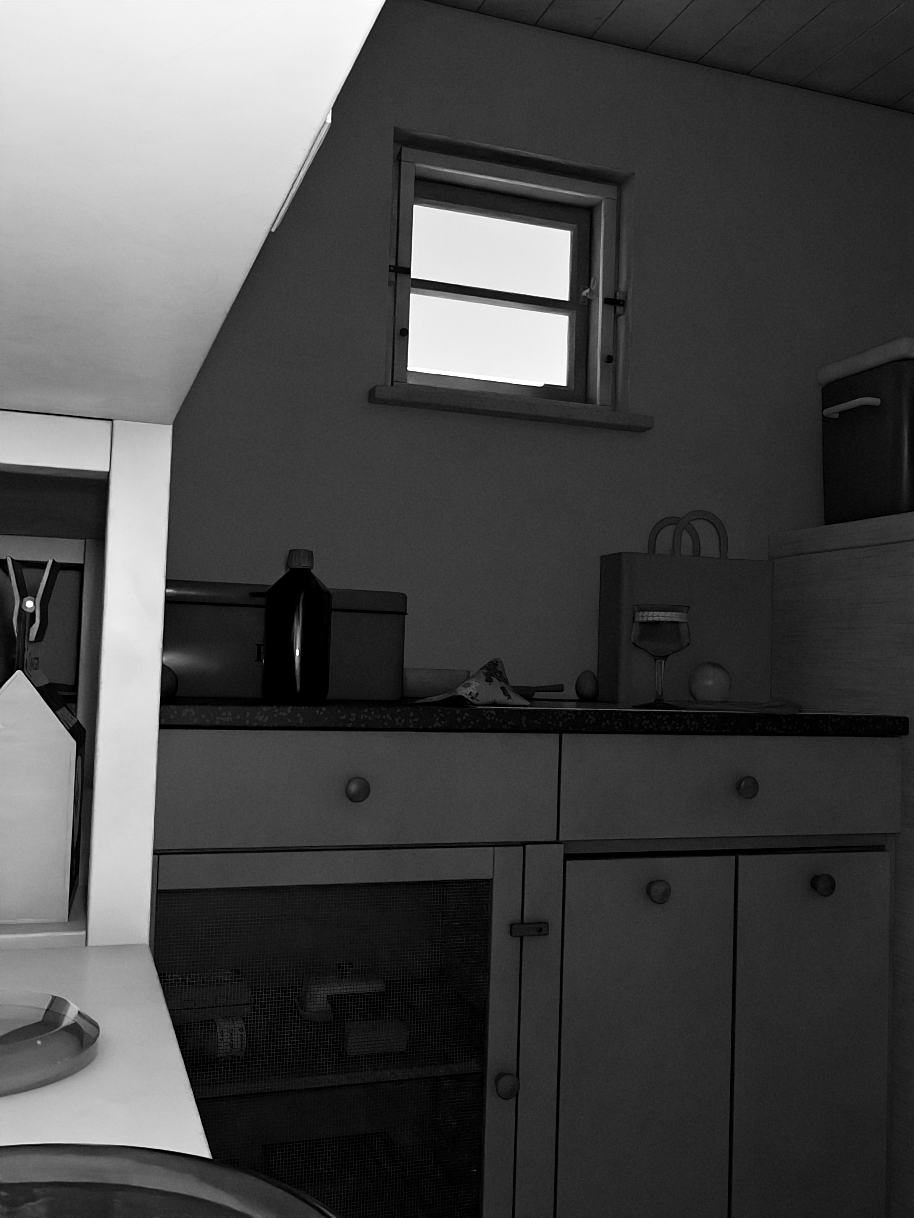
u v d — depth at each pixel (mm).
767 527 2352
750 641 2109
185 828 1472
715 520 2099
